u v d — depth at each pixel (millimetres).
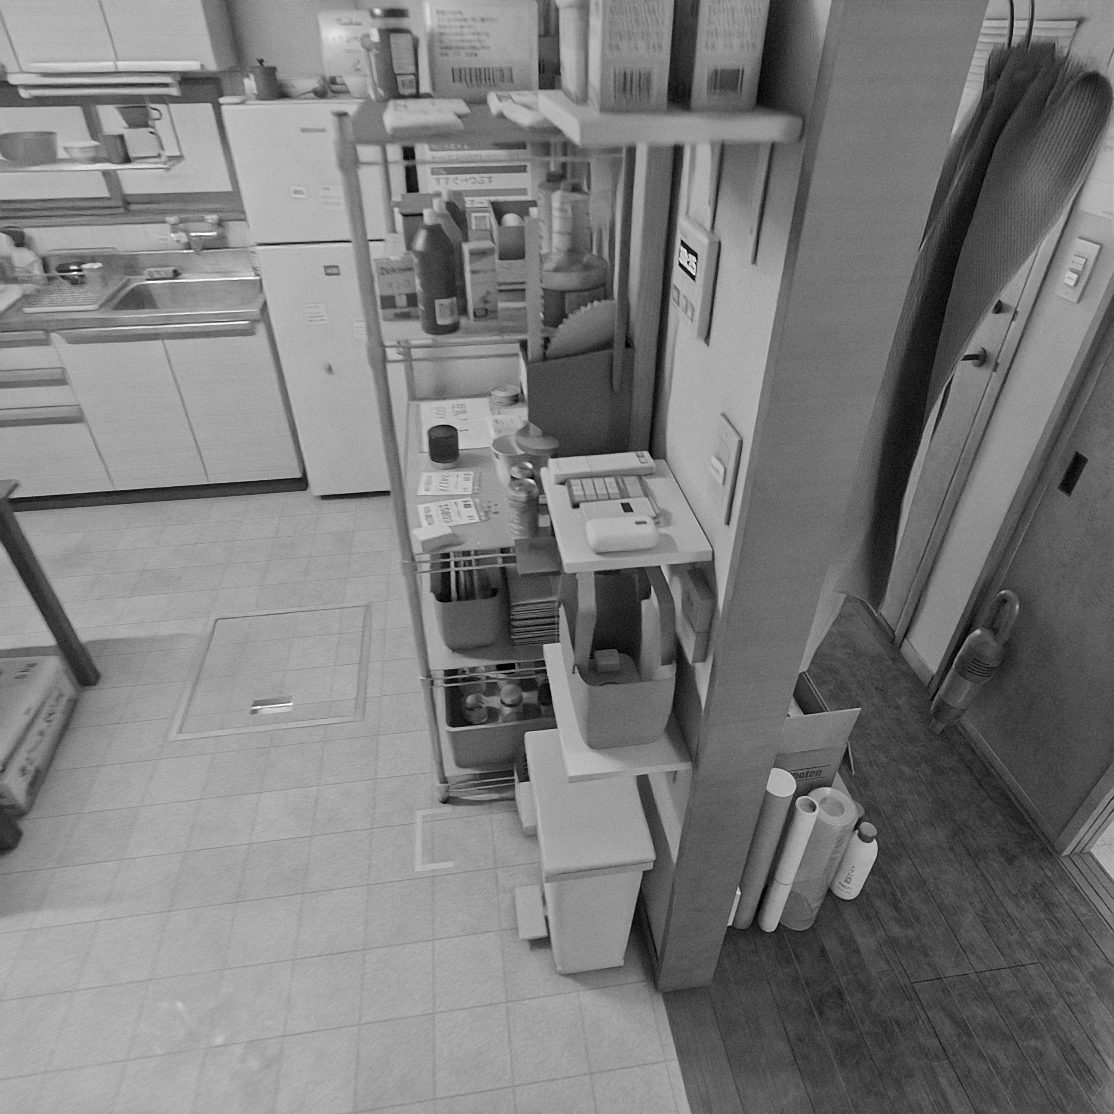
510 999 1545
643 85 644
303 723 2142
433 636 2442
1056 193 659
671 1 610
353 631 2463
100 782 1982
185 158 2782
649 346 1122
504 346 2032
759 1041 1481
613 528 959
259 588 2648
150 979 1578
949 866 1782
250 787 1968
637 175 1014
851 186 627
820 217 639
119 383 2774
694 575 1024
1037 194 667
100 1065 1449
